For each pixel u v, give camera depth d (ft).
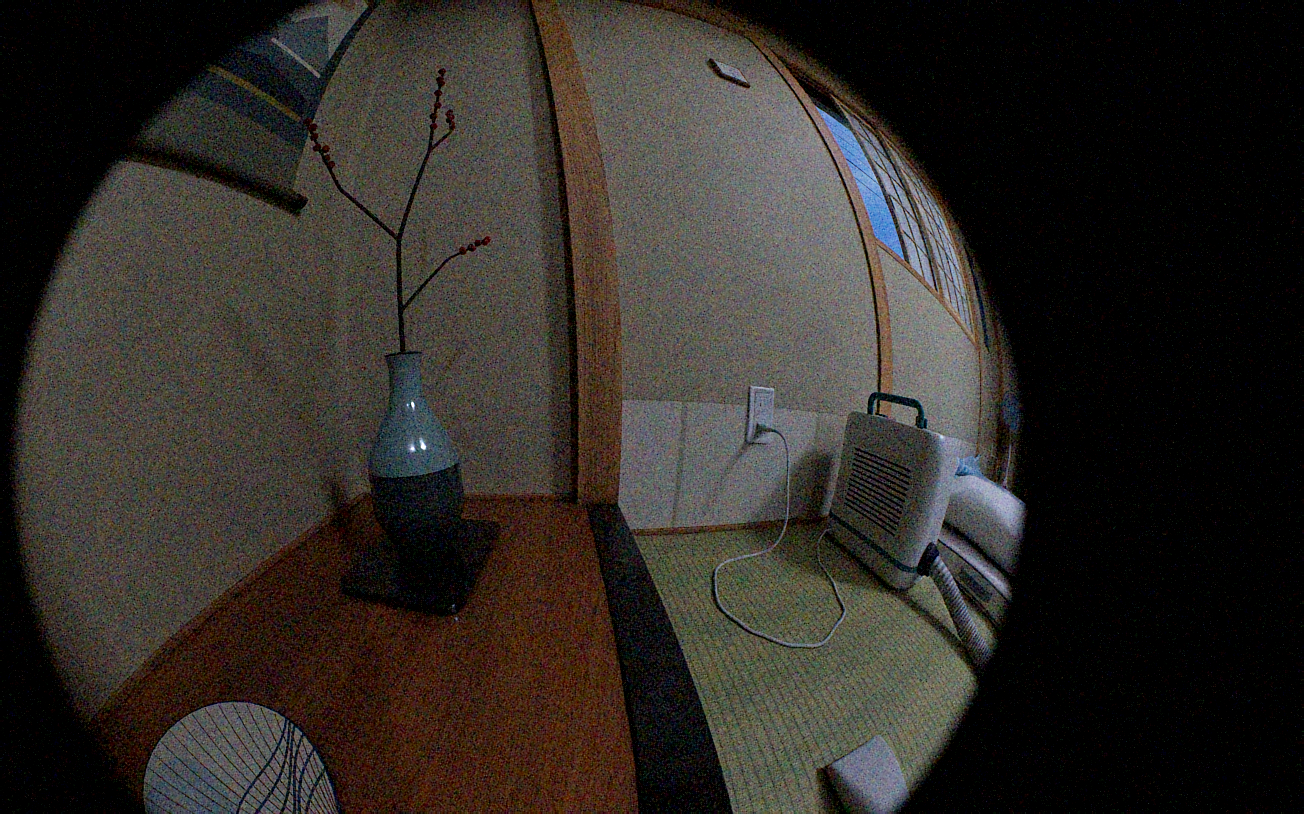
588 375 1.701
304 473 1.561
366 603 1.052
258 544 1.175
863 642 0.672
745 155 1.102
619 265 1.599
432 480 1.119
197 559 0.794
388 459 1.071
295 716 0.524
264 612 0.904
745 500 1.914
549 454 1.977
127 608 0.381
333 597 1.066
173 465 0.705
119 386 0.402
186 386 0.742
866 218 0.872
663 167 1.310
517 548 1.461
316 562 1.306
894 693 0.323
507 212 1.553
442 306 1.778
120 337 0.355
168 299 0.539
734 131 1.020
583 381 1.714
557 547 1.451
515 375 1.860
